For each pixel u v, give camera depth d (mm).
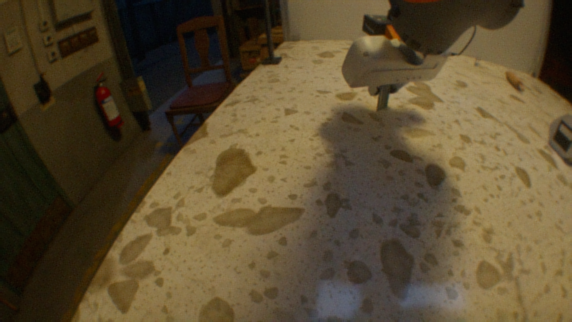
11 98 683
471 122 349
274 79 579
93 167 1528
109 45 1529
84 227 1152
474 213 198
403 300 148
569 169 188
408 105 414
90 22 1240
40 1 676
